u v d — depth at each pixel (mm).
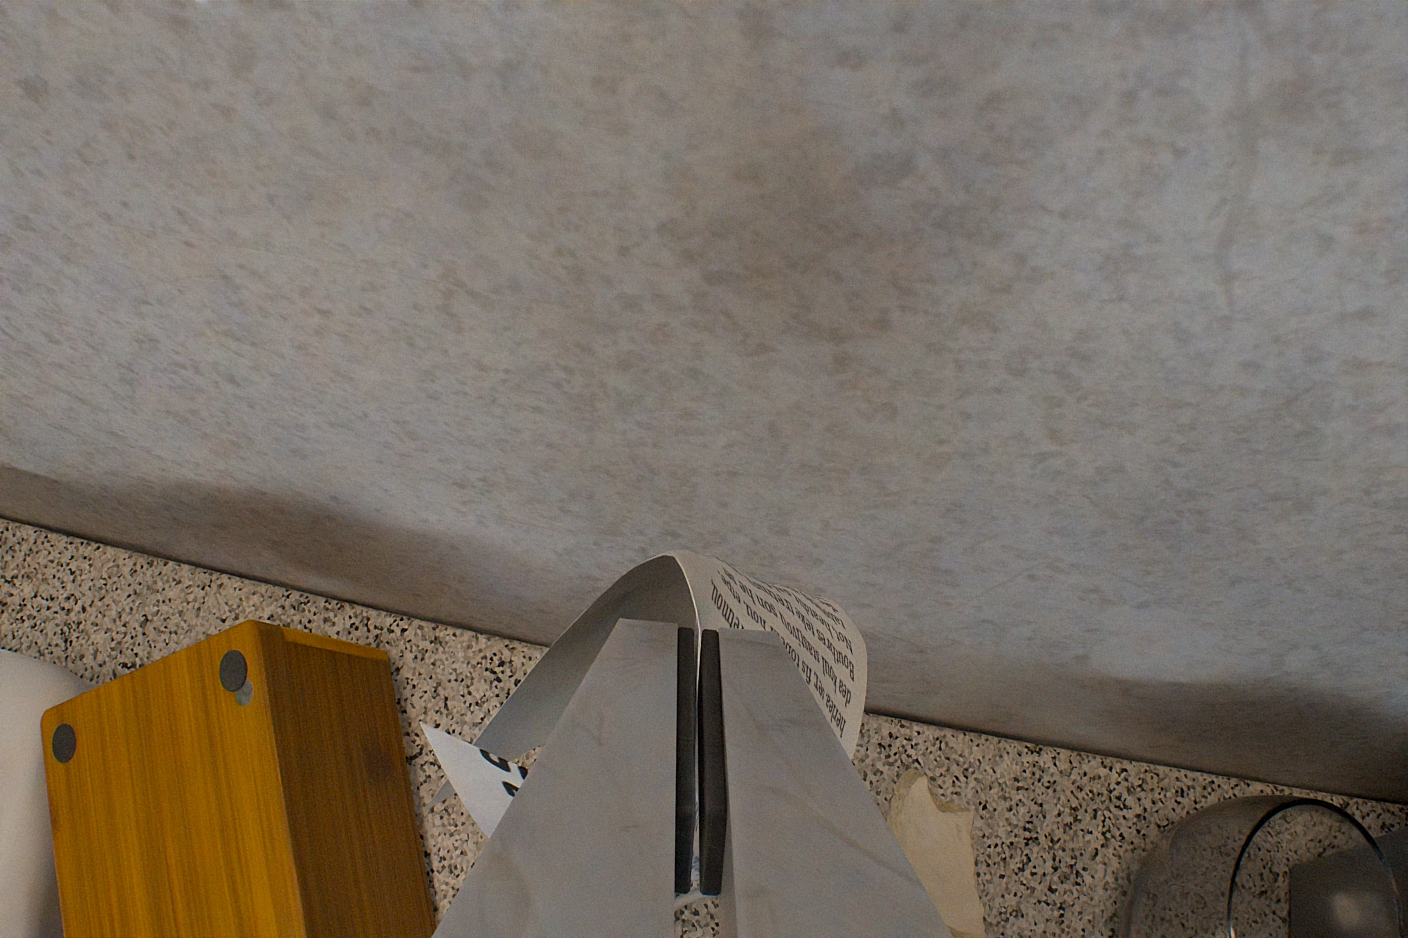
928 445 288
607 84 197
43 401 375
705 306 253
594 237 238
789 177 210
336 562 466
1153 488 284
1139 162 187
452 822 475
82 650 490
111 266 283
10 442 420
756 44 183
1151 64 168
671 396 291
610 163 216
